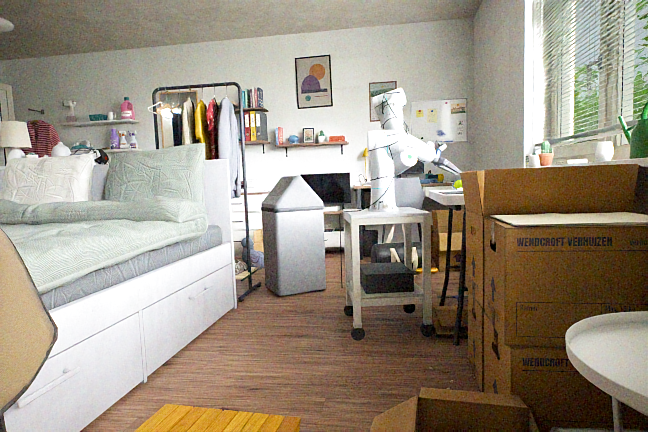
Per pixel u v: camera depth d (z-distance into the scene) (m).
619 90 2.003
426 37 4.534
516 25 2.967
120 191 2.538
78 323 1.392
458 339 2.023
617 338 0.755
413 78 4.593
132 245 1.613
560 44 2.649
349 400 1.556
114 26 4.340
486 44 3.897
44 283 1.187
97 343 1.479
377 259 3.581
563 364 1.153
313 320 2.466
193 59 4.950
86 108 5.217
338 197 4.688
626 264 1.101
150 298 1.805
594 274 1.118
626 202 1.408
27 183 2.654
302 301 2.866
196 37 4.748
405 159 2.338
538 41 2.718
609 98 2.055
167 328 1.934
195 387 1.699
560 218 1.257
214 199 2.693
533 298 1.152
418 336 2.159
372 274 2.166
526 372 1.168
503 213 1.468
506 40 3.229
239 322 2.478
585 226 1.112
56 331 0.307
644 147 1.428
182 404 1.571
